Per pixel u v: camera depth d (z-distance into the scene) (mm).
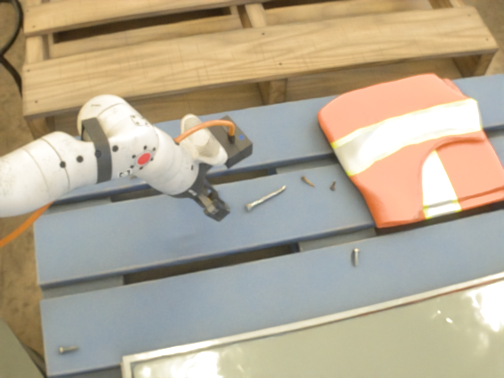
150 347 931
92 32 1629
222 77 1215
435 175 1112
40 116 1158
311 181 1102
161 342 936
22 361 1164
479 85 1249
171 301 972
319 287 999
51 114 1161
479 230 1069
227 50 1254
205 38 1269
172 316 959
